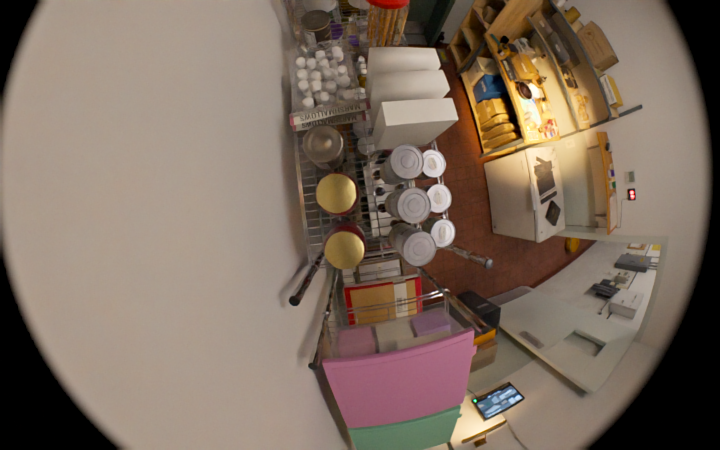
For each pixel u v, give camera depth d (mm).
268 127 489
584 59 845
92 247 55
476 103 2251
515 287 2085
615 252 1312
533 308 1461
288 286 447
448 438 299
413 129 449
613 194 734
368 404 353
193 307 147
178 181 173
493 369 1005
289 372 291
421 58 427
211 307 175
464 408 709
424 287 2119
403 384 364
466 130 2349
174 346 96
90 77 51
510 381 766
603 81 620
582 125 994
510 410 475
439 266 2150
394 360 379
